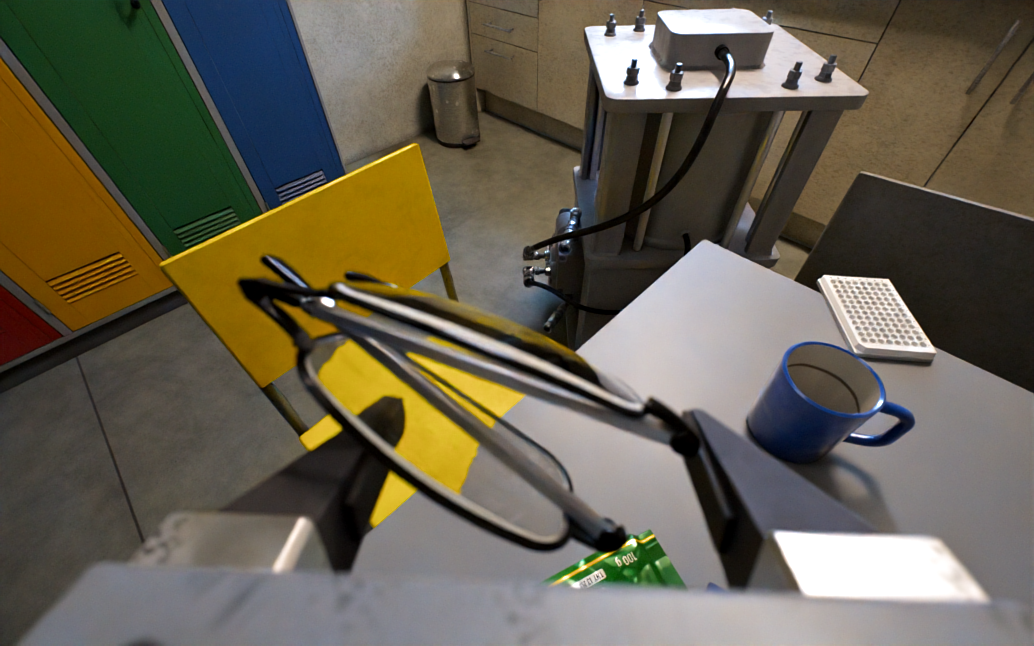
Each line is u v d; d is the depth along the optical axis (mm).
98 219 1306
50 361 1421
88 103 1167
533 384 92
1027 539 375
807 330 538
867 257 673
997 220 563
